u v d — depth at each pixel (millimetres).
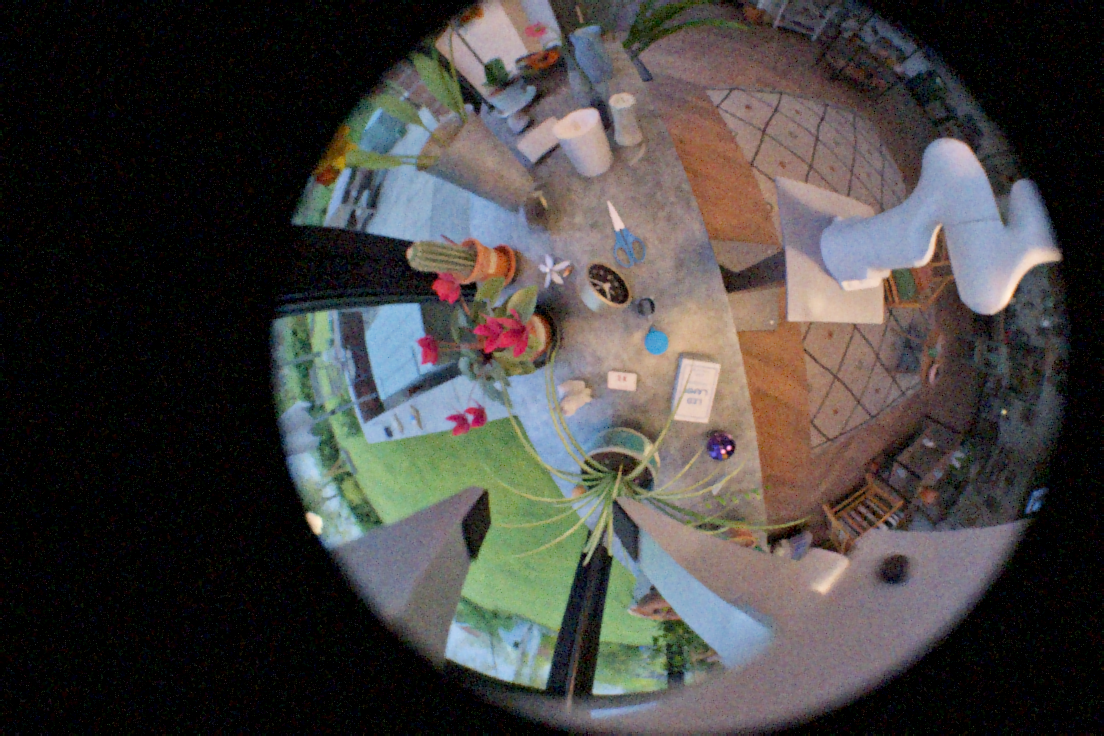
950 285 1272
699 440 434
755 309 1257
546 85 258
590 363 399
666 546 51
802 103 945
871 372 1377
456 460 1512
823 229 394
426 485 1608
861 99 836
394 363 681
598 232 359
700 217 360
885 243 238
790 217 389
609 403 413
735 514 482
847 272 370
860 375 1374
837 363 1346
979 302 95
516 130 282
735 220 1173
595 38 128
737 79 909
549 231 350
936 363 921
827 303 423
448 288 185
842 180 1102
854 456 1530
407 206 924
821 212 386
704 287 383
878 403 1436
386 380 695
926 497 839
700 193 1137
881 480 1655
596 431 423
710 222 1172
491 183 230
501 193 270
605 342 393
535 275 366
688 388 350
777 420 1404
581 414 416
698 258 374
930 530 1252
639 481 342
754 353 1315
